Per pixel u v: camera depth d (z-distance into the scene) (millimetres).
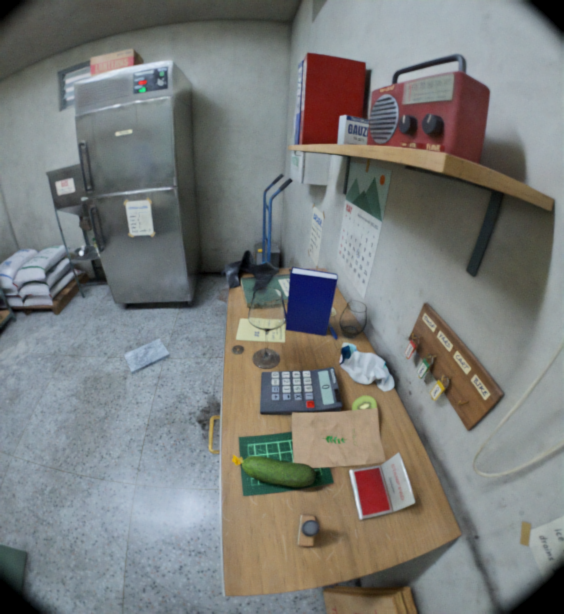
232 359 691
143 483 940
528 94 170
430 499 356
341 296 989
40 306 1895
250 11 1222
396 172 560
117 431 1153
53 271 1981
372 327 755
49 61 1166
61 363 1493
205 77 1650
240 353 709
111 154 1332
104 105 1139
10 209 1897
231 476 420
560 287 196
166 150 1393
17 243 2141
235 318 847
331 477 419
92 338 1759
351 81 579
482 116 204
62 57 1193
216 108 1832
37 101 1367
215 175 2188
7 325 1744
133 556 631
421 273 509
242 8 1171
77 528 657
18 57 873
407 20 333
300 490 400
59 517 666
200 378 1546
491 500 248
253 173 2222
